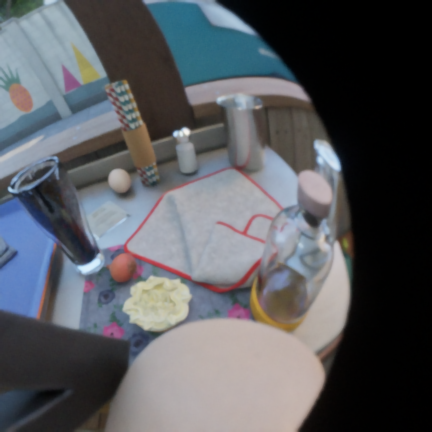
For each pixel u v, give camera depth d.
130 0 0.212
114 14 0.247
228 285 0.215
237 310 0.195
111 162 0.463
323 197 0.064
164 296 0.223
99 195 0.471
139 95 0.363
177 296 0.219
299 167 0.334
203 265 0.231
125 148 0.467
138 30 0.262
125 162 0.455
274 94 0.233
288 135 0.294
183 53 1.357
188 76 1.520
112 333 0.262
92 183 0.514
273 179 0.255
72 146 0.473
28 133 5.694
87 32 0.288
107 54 0.315
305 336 0.126
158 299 0.227
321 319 0.116
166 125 0.395
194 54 1.325
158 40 0.267
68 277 0.364
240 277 0.195
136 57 0.306
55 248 0.380
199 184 0.338
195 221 0.284
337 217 0.090
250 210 0.253
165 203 0.353
